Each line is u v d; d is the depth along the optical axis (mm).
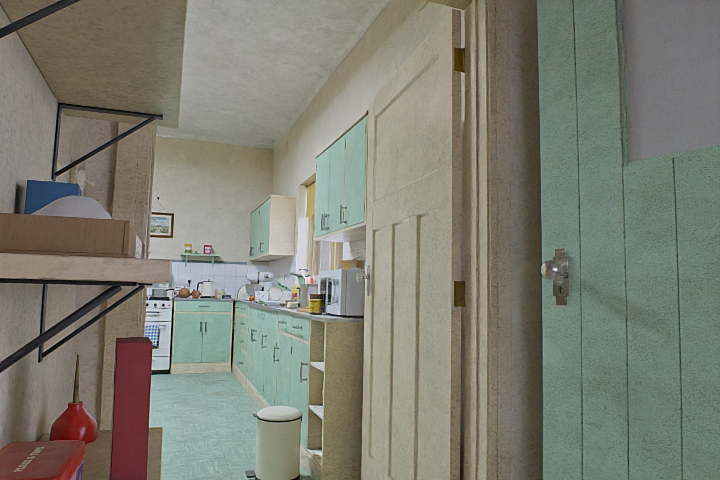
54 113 887
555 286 1417
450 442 1685
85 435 870
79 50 700
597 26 1363
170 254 6672
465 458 1675
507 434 1579
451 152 1778
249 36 4123
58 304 1010
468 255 1726
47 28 639
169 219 6691
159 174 6701
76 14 605
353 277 2859
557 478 1371
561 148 1436
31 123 749
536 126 1737
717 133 1113
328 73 4759
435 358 1854
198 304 6263
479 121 1704
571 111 1416
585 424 1316
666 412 1151
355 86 4061
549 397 1412
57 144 907
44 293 875
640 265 1227
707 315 1095
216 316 6329
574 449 1336
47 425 955
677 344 1142
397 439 2173
